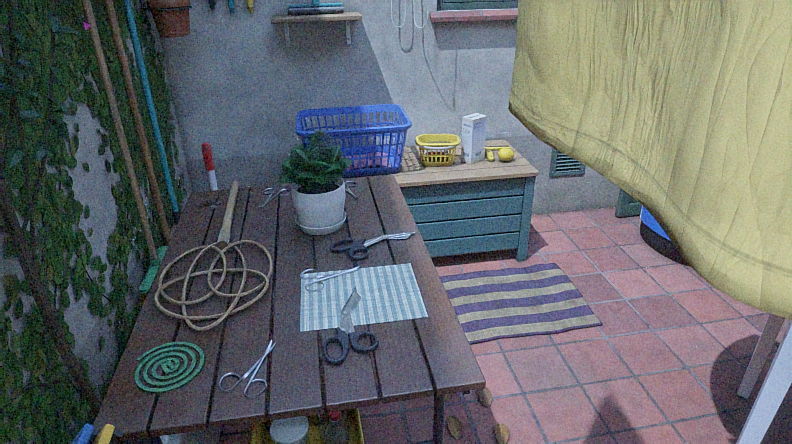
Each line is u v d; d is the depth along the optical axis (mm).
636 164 353
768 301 238
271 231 1161
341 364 783
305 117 2331
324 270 1016
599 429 1517
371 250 1080
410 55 2279
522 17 465
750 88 231
